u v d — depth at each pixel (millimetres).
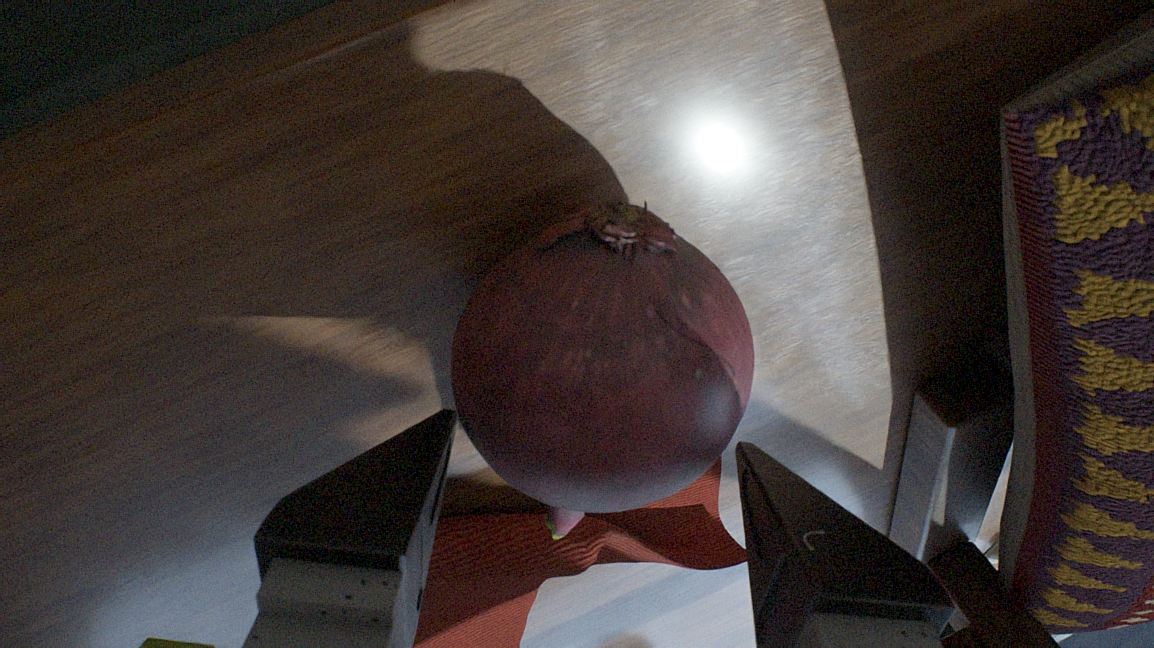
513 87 157
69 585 212
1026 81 206
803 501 151
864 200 216
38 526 193
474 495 248
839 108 190
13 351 158
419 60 147
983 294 271
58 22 201
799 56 175
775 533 143
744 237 210
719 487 293
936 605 121
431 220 172
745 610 397
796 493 155
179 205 149
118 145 138
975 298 270
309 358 187
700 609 376
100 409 176
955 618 361
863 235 226
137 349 168
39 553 200
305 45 142
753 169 194
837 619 121
